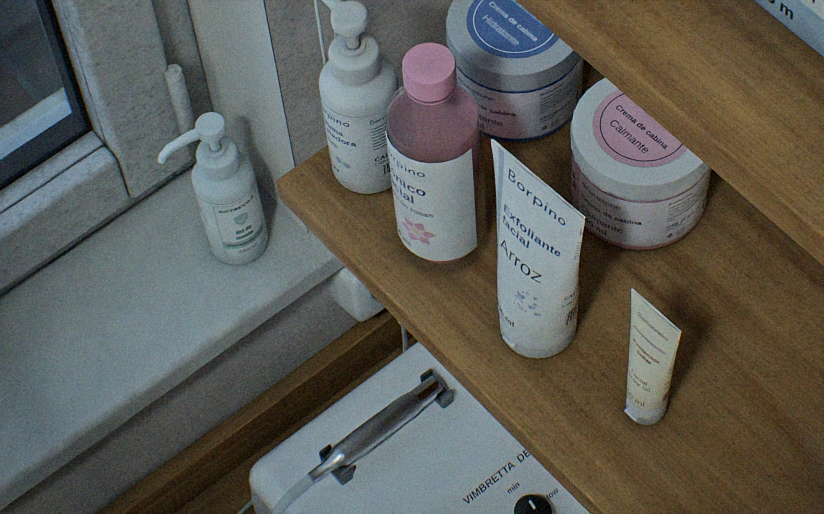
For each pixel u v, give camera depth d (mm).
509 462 1439
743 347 1138
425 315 1157
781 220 809
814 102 832
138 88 1350
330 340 1596
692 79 842
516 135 1230
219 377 1501
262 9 1241
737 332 1144
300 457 1438
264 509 1447
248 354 1511
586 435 1102
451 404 1466
